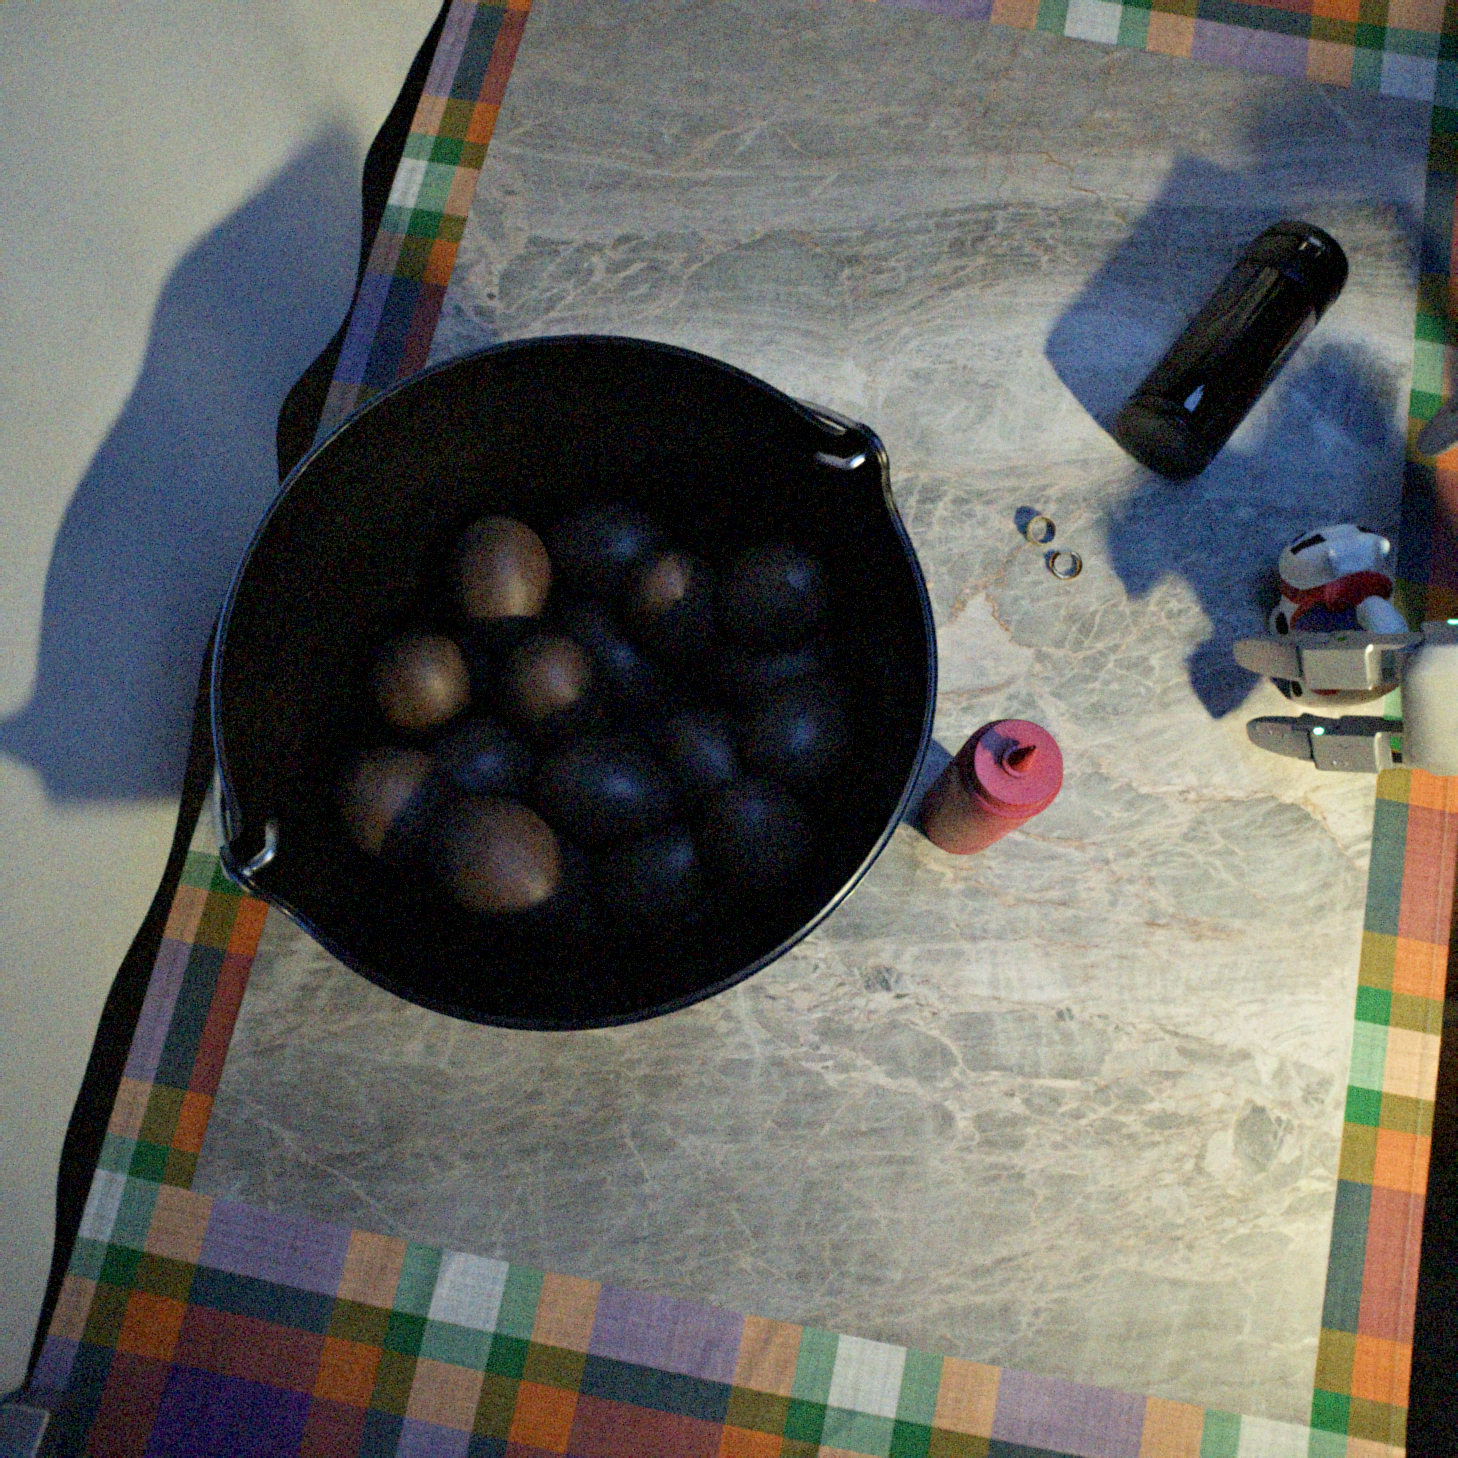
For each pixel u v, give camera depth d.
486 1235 0.707
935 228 0.851
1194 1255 0.705
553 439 0.648
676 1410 0.687
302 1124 0.720
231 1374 0.690
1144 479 0.810
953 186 0.859
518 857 0.562
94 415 0.603
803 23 0.888
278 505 0.563
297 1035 0.731
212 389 0.716
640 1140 0.718
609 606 0.696
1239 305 0.765
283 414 1.115
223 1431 0.684
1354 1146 0.719
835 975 0.739
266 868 0.527
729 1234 0.707
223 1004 0.736
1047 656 0.784
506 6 0.893
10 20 0.509
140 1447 0.682
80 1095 0.973
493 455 0.645
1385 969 0.742
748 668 0.670
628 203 0.855
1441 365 0.831
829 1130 0.720
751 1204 0.711
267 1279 0.702
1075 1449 0.683
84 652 0.646
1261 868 0.754
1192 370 0.755
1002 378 0.826
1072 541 0.801
